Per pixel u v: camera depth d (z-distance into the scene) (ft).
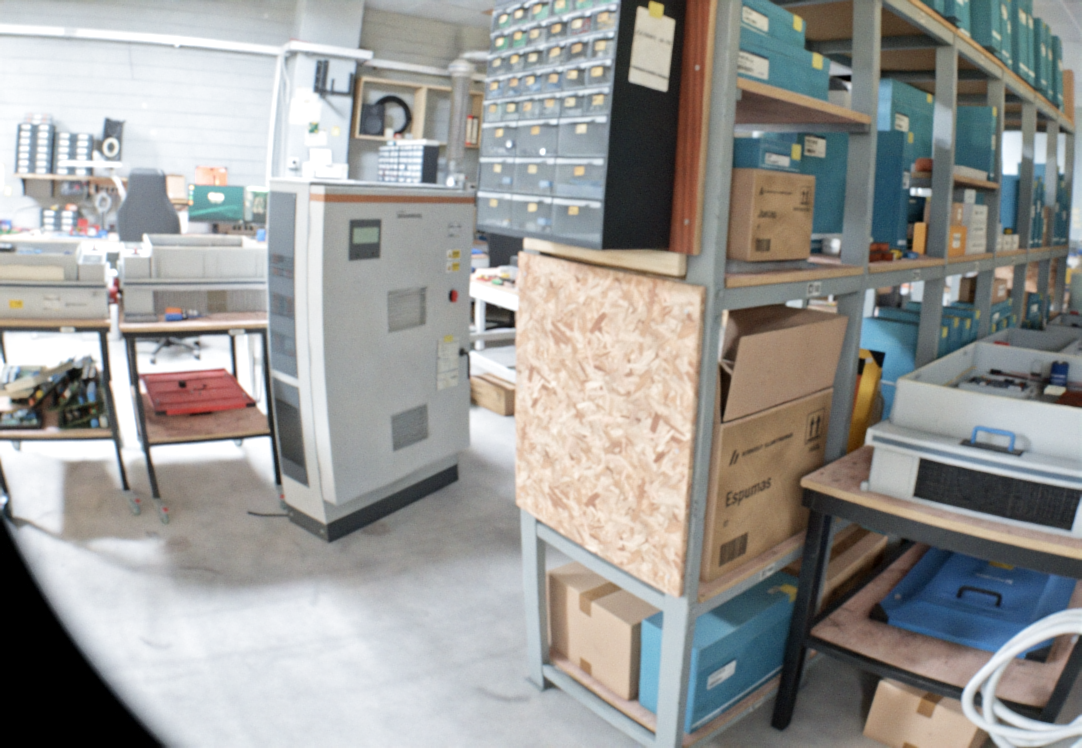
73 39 12.191
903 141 6.299
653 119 3.719
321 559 6.346
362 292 7.192
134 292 6.225
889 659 4.112
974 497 3.753
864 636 4.460
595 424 4.311
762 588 4.954
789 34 4.659
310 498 6.805
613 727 4.491
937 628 4.360
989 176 7.434
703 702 4.150
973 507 3.784
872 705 4.380
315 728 3.574
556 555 7.580
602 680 4.666
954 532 3.703
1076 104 27.541
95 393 5.765
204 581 5.063
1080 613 2.977
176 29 14.835
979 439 3.941
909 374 4.473
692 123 3.801
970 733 3.679
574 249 4.435
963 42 6.467
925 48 6.539
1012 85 7.889
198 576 5.104
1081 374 4.972
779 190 4.334
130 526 5.424
